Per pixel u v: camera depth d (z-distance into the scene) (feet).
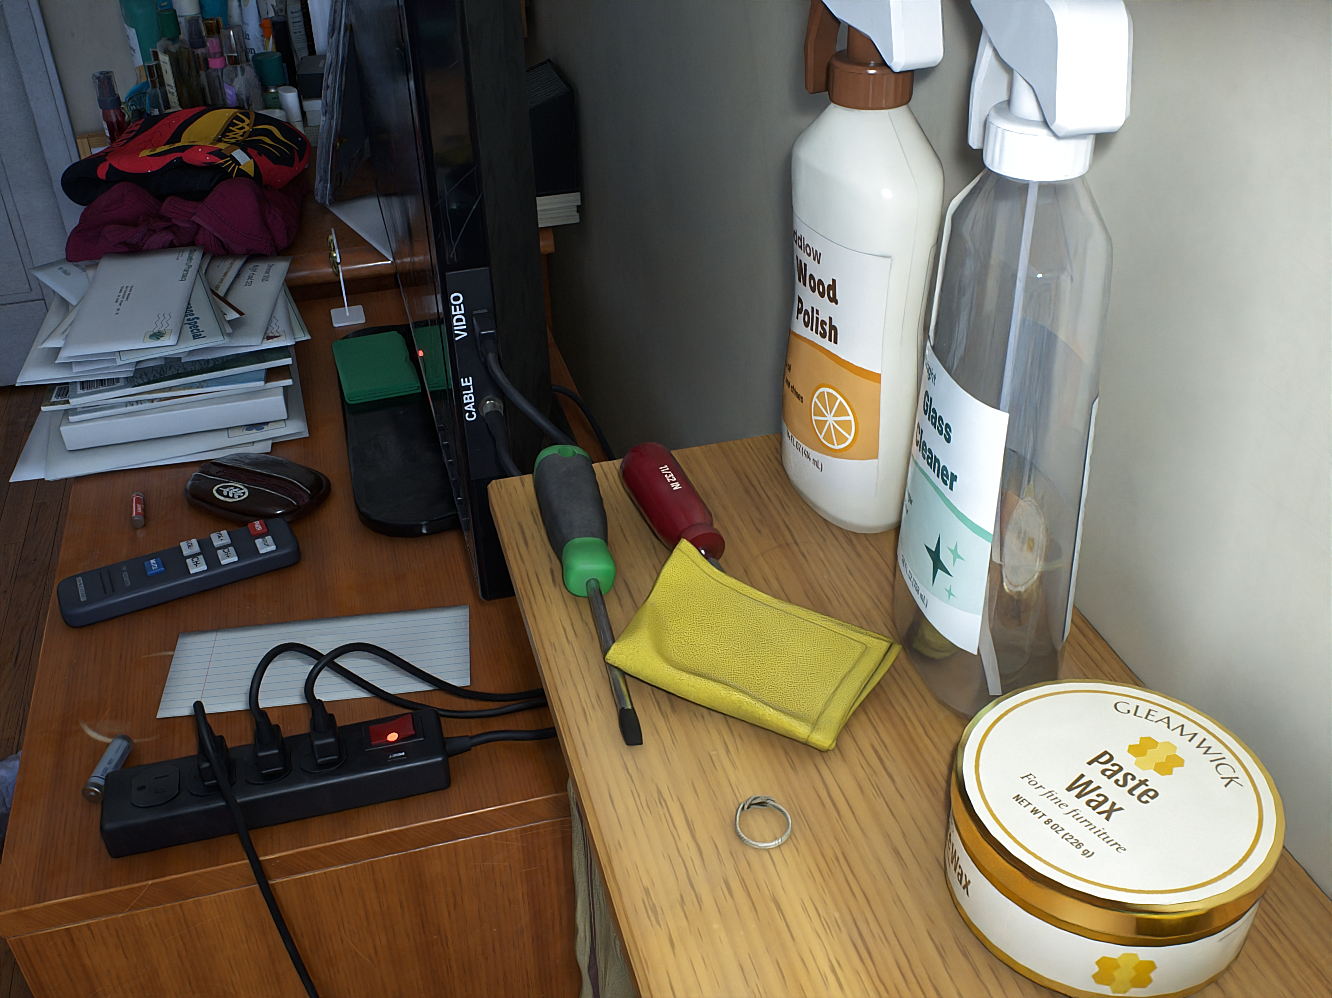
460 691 2.843
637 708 1.687
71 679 3.071
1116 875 1.244
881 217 1.713
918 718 1.658
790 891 1.435
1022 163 1.336
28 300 9.694
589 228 4.935
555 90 4.742
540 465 2.037
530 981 3.028
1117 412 1.670
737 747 1.624
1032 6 1.265
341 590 3.336
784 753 1.613
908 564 1.684
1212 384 1.472
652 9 3.531
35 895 2.535
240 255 4.622
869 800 1.544
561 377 4.265
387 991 2.914
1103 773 1.355
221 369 3.988
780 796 1.553
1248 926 1.299
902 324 1.817
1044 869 1.252
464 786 2.754
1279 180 1.311
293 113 5.428
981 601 1.538
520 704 2.935
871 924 1.396
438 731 2.757
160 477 3.814
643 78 3.753
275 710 2.965
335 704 2.977
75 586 3.274
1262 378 1.388
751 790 1.563
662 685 1.675
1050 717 1.427
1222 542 1.503
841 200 1.742
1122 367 1.642
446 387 2.735
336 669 2.743
